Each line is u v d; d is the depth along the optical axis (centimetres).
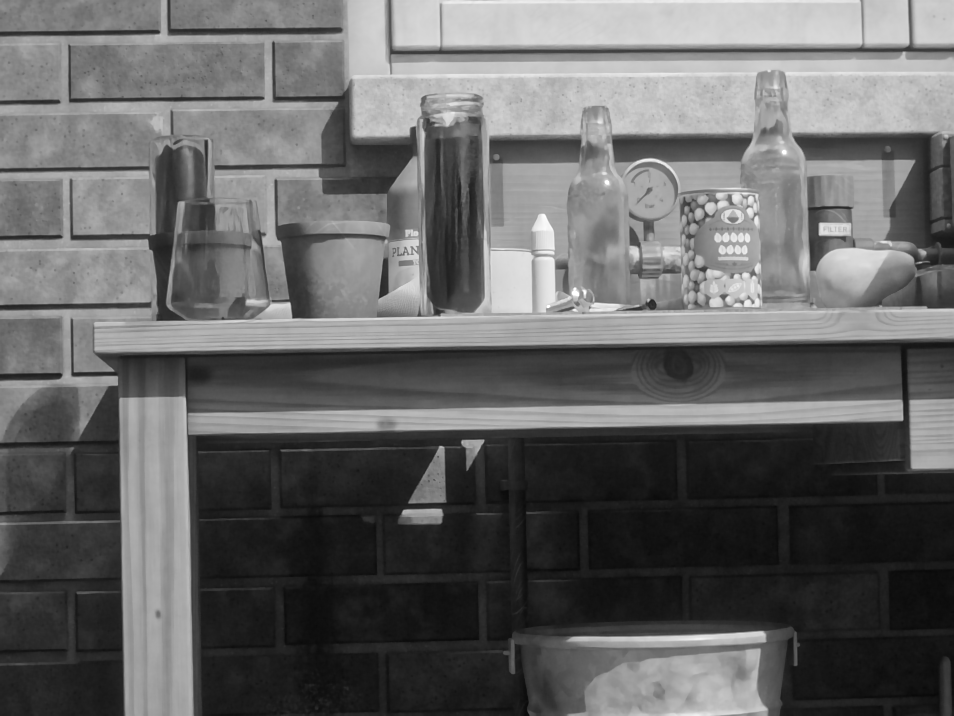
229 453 278.7
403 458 280.2
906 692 284.1
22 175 278.4
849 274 242.7
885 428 239.3
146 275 278.6
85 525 276.9
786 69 292.2
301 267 230.4
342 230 229.1
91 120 279.0
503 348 227.9
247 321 223.9
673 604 282.2
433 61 288.6
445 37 287.6
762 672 244.9
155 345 223.1
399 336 225.0
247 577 278.5
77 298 277.9
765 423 231.4
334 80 281.5
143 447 225.3
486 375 229.3
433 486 280.4
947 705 252.7
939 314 229.5
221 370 227.2
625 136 280.3
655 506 283.0
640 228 281.8
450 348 226.0
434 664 279.5
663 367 230.7
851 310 229.0
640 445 282.7
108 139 279.0
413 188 269.2
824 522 284.2
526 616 273.1
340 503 279.4
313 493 279.2
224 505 278.4
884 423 239.6
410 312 246.4
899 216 284.5
